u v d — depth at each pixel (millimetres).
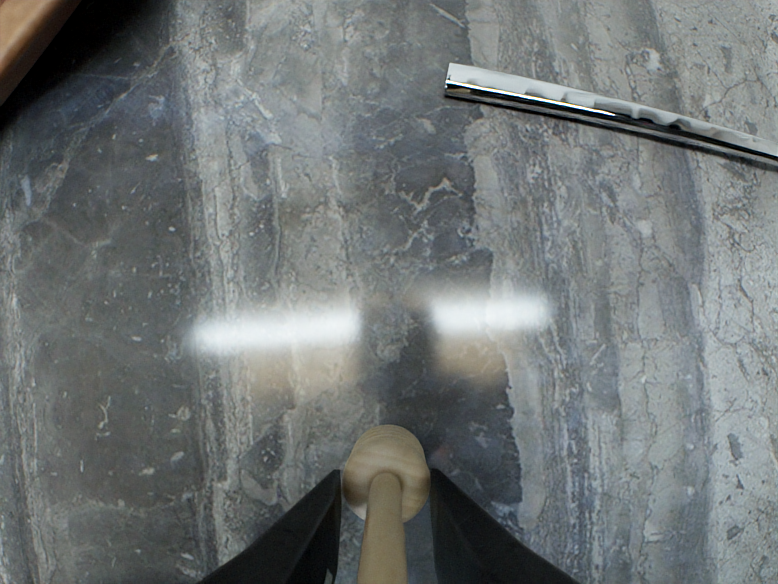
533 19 157
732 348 147
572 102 147
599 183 152
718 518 143
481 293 149
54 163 152
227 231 150
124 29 157
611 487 144
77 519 142
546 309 148
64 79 155
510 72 155
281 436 145
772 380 146
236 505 143
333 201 151
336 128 153
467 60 155
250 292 149
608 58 156
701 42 157
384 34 156
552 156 153
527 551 82
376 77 155
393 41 156
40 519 142
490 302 149
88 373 146
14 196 151
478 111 154
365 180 152
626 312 148
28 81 155
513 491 144
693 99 155
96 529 142
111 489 143
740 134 145
